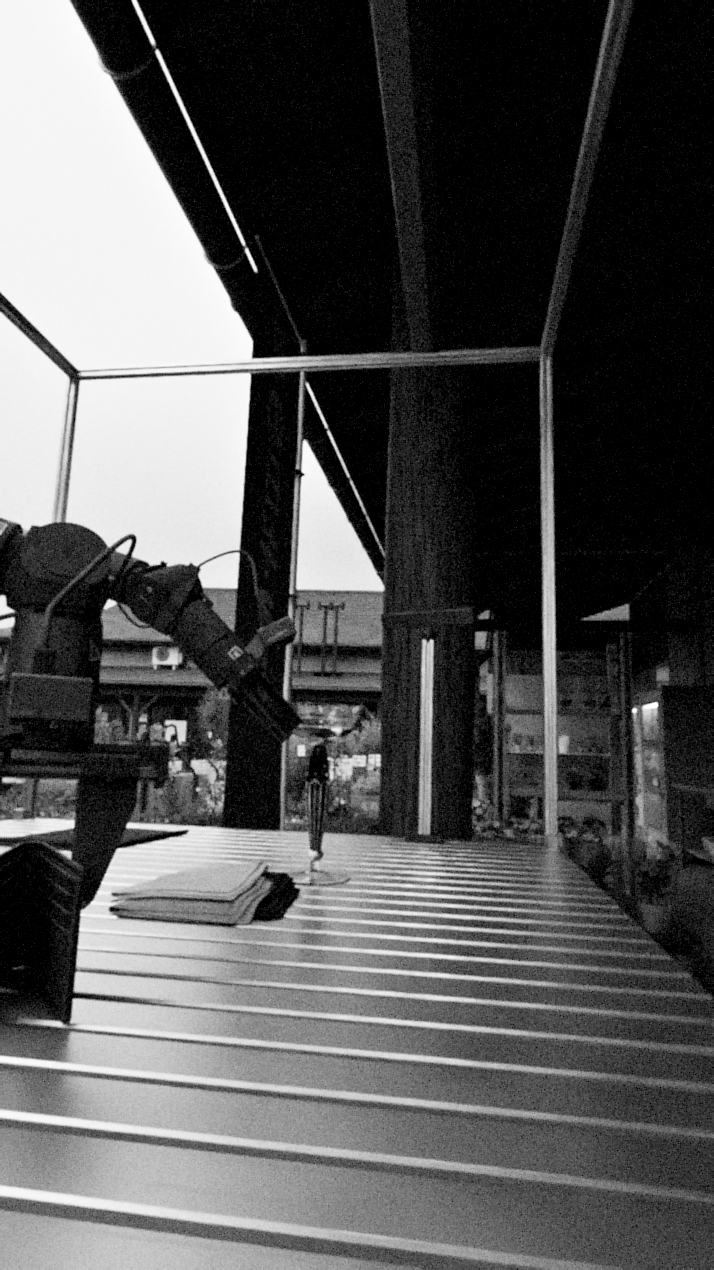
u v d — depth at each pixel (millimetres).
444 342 1792
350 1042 358
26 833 1093
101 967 462
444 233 1839
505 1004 423
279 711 789
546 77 1893
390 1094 305
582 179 899
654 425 4792
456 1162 256
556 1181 249
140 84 1519
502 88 1886
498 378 3530
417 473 1758
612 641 12520
